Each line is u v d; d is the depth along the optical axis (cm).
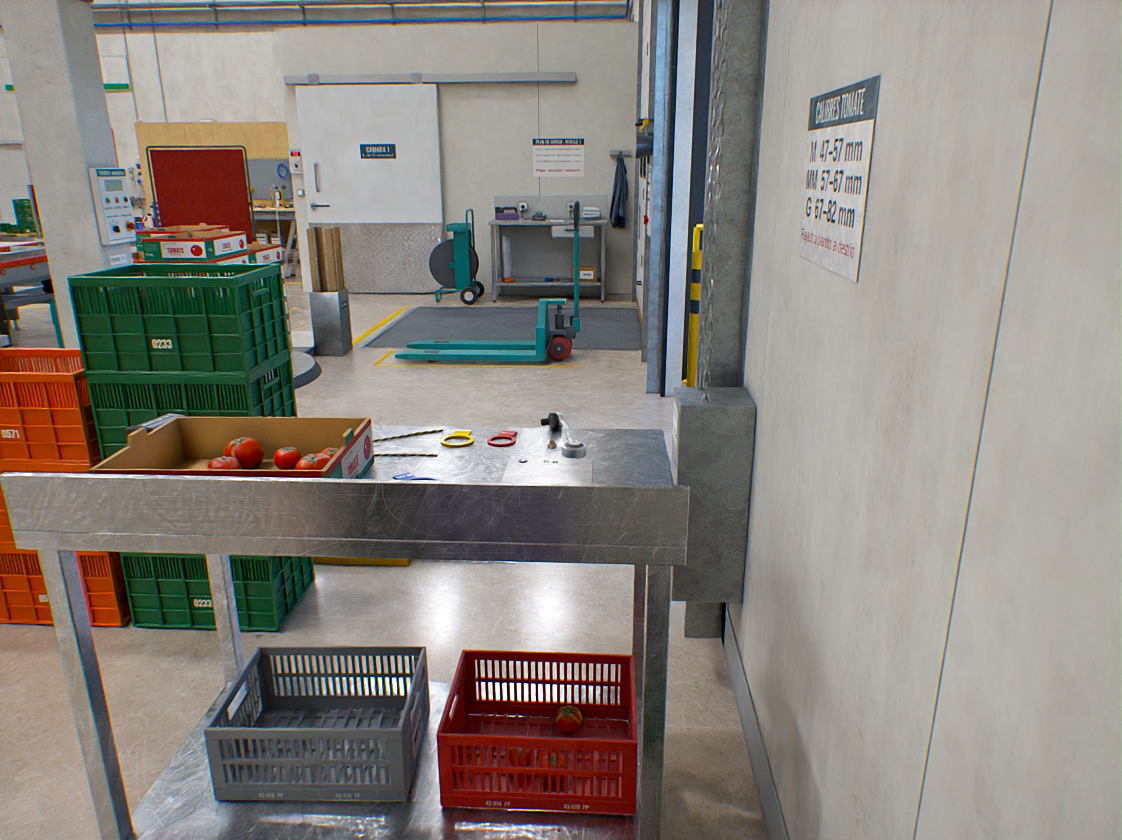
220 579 196.4
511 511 127.0
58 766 207.6
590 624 271.0
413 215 953.8
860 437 123.1
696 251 519.9
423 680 185.8
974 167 85.9
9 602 270.7
